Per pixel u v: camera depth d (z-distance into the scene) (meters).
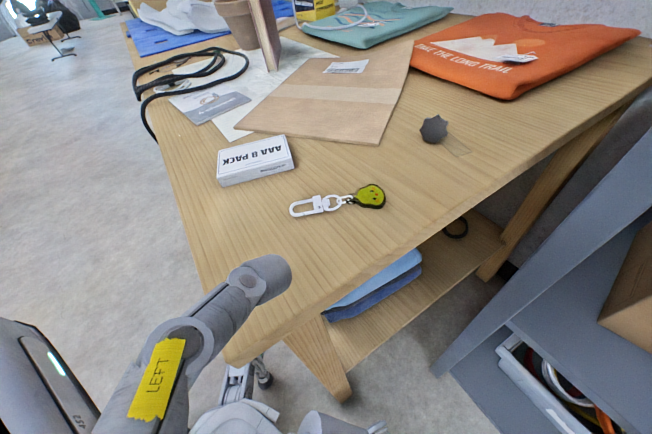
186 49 0.714
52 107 2.682
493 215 0.846
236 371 0.618
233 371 0.619
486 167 0.261
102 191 1.600
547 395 0.519
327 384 0.476
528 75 0.333
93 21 6.364
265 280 0.108
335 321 0.667
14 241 1.384
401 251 0.220
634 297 0.324
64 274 1.196
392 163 0.282
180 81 0.524
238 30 0.590
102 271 1.181
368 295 0.660
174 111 0.443
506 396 0.624
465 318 0.869
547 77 0.351
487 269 0.899
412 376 0.777
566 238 0.247
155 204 1.458
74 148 2.024
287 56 0.571
